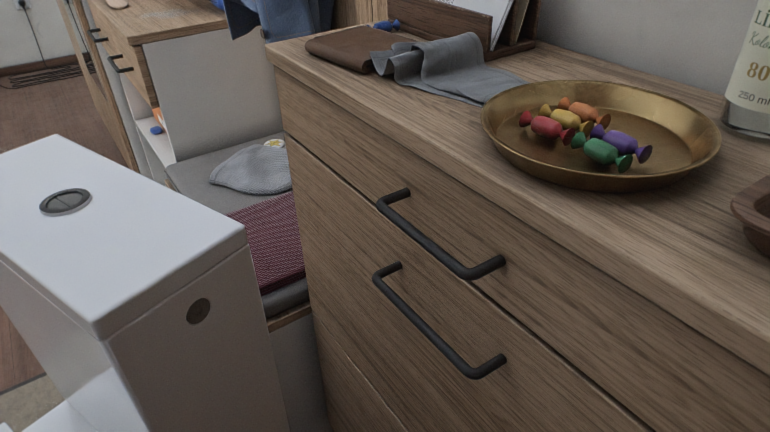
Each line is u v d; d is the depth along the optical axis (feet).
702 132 1.303
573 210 1.132
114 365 1.417
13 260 1.530
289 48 2.157
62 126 8.967
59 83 10.746
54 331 1.718
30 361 4.725
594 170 1.250
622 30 1.867
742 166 1.262
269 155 4.216
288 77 2.168
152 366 1.520
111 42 4.893
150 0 4.813
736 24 1.560
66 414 2.617
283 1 2.989
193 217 1.677
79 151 2.090
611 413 1.221
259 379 1.966
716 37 1.618
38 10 11.040
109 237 1.602
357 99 1.695
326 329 2.991
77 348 1.613
